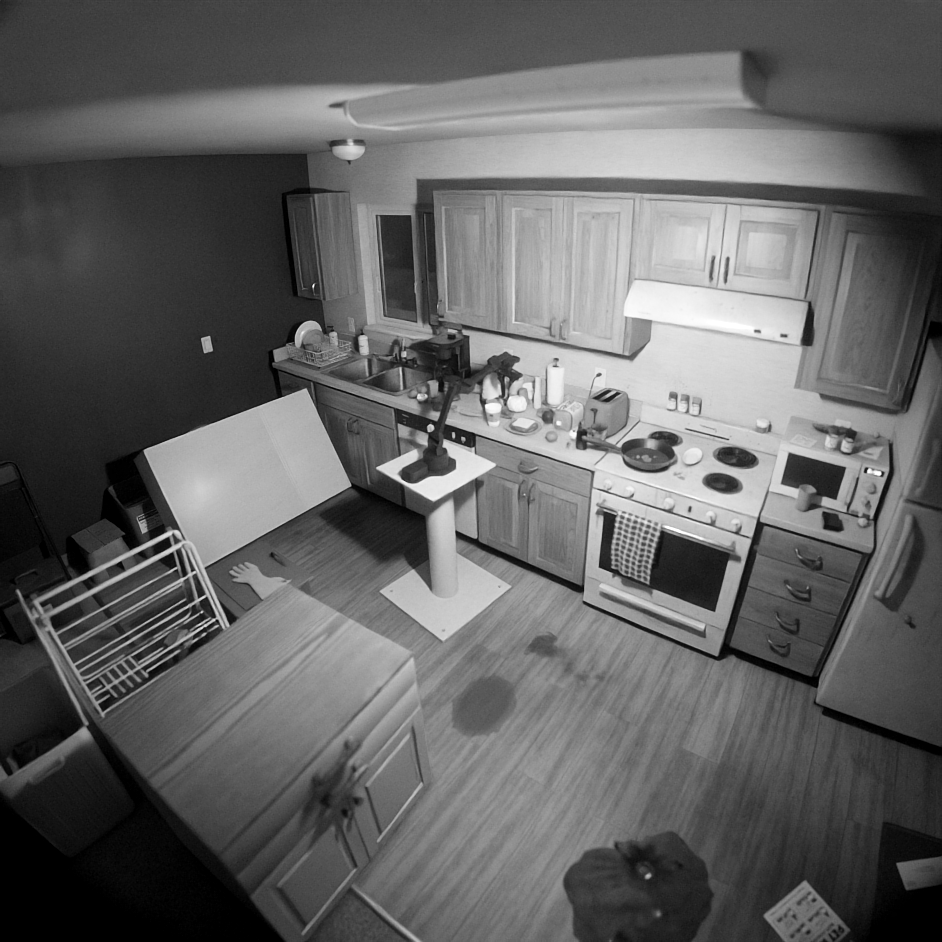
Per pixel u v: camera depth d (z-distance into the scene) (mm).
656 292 2269
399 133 2644
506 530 2989
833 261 1858
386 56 1026
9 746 1531
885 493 1954
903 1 558
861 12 628
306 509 3341
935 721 1734
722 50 929
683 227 2150
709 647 2388
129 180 2825
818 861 1505
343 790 1325
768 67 1028
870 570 1817
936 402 1469
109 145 2083
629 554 2400
